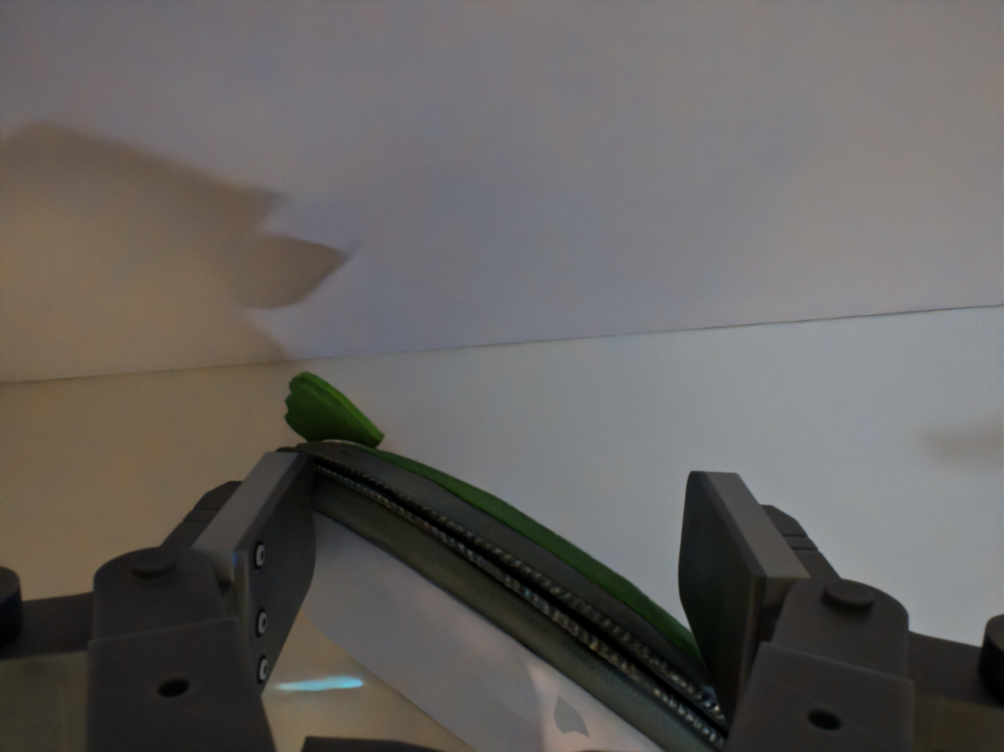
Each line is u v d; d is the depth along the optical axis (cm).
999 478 22.0
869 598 9.1
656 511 21.8
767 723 6.5
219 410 23.3
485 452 22.6
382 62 14.4
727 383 23.2
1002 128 17.1
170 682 6.8
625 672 11.2
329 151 16.2
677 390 23.2
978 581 20.9
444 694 14.3
